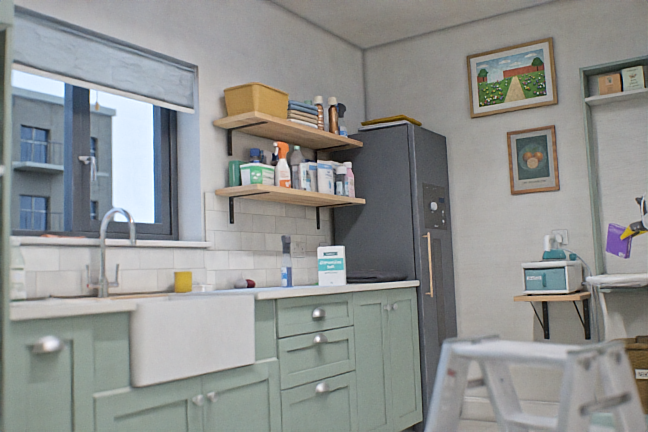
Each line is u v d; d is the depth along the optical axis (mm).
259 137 3626
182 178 3277
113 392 1978
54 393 1799
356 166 4073
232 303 2410
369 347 3276
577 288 3609
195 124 3248
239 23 3564
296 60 3999
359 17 4118
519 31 4083
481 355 1674
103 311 1929
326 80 4272
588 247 3779
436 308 3917
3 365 1614
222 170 3345
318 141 3809
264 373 2560
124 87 2874
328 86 4286
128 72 2900
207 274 3173
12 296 2238
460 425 3952
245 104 3253
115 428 1959
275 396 2604
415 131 3885
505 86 4096
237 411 2421
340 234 4110
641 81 3556
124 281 2749
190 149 3257
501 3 3975
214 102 3338
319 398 2872
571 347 1641
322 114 3798
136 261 2813
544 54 3968
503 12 4119
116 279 2655
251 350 2480
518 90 4047
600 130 3767
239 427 2422
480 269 4138
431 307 3858
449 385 1742
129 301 2013
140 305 2054
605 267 3708
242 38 3575
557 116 3922
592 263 3761
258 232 3531
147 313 2069
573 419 1414
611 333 3679
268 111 3310
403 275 3709
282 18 3912
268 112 3307
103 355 1961
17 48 2450
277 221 3681
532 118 4007
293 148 3891
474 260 4164
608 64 3620
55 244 2488
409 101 4492
